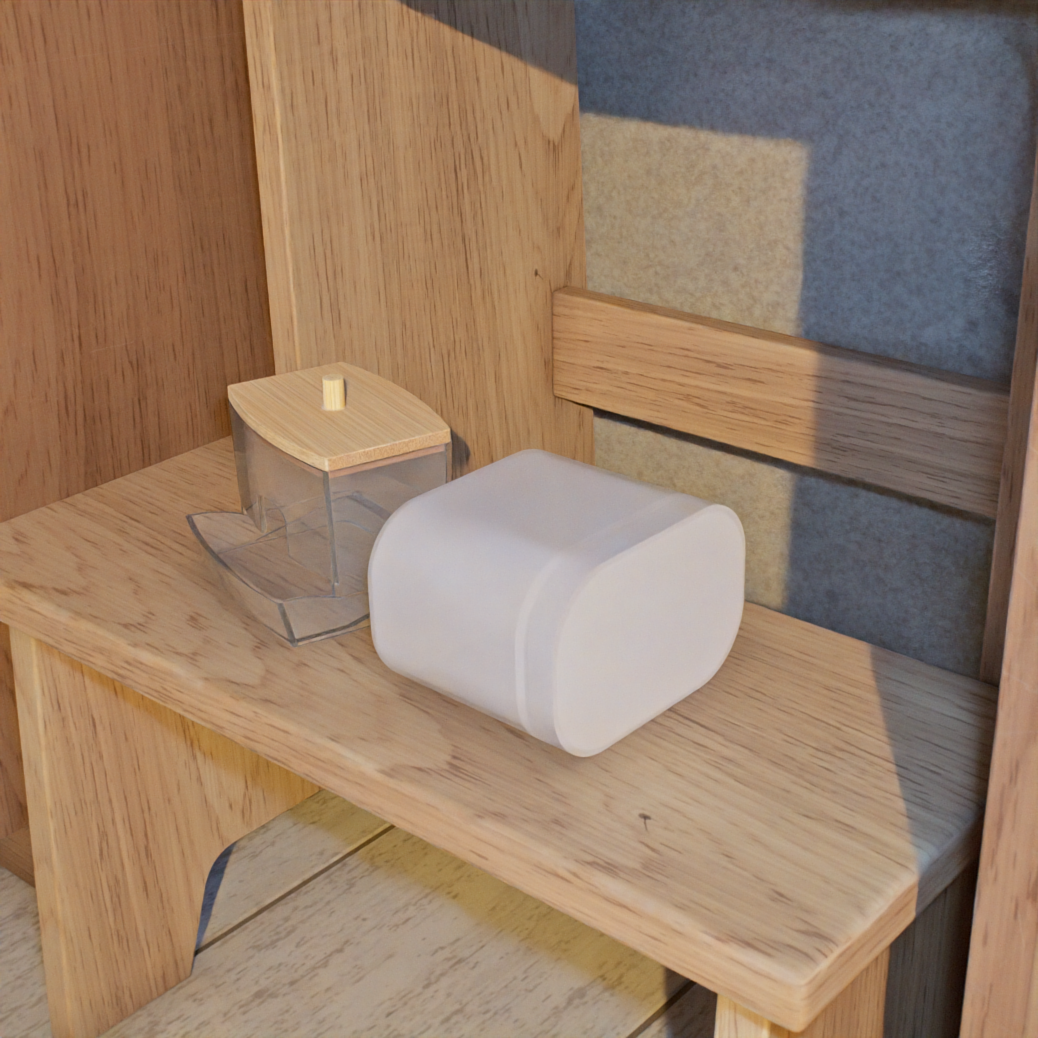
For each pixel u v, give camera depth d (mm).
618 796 509
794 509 942
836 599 944
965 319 832
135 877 768
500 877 501
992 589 557
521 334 879
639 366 864
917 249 837
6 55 697
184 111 773
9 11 693
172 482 739
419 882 879
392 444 589
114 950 770
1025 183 787
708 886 468
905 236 839
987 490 753
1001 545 549
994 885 384
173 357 806
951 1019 591
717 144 895
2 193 712
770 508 953
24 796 807
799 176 868
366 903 864
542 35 830
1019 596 354
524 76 828
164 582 649
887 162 831
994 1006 396
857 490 909
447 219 812
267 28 700
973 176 804
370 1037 773
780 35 847
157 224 778
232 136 798
